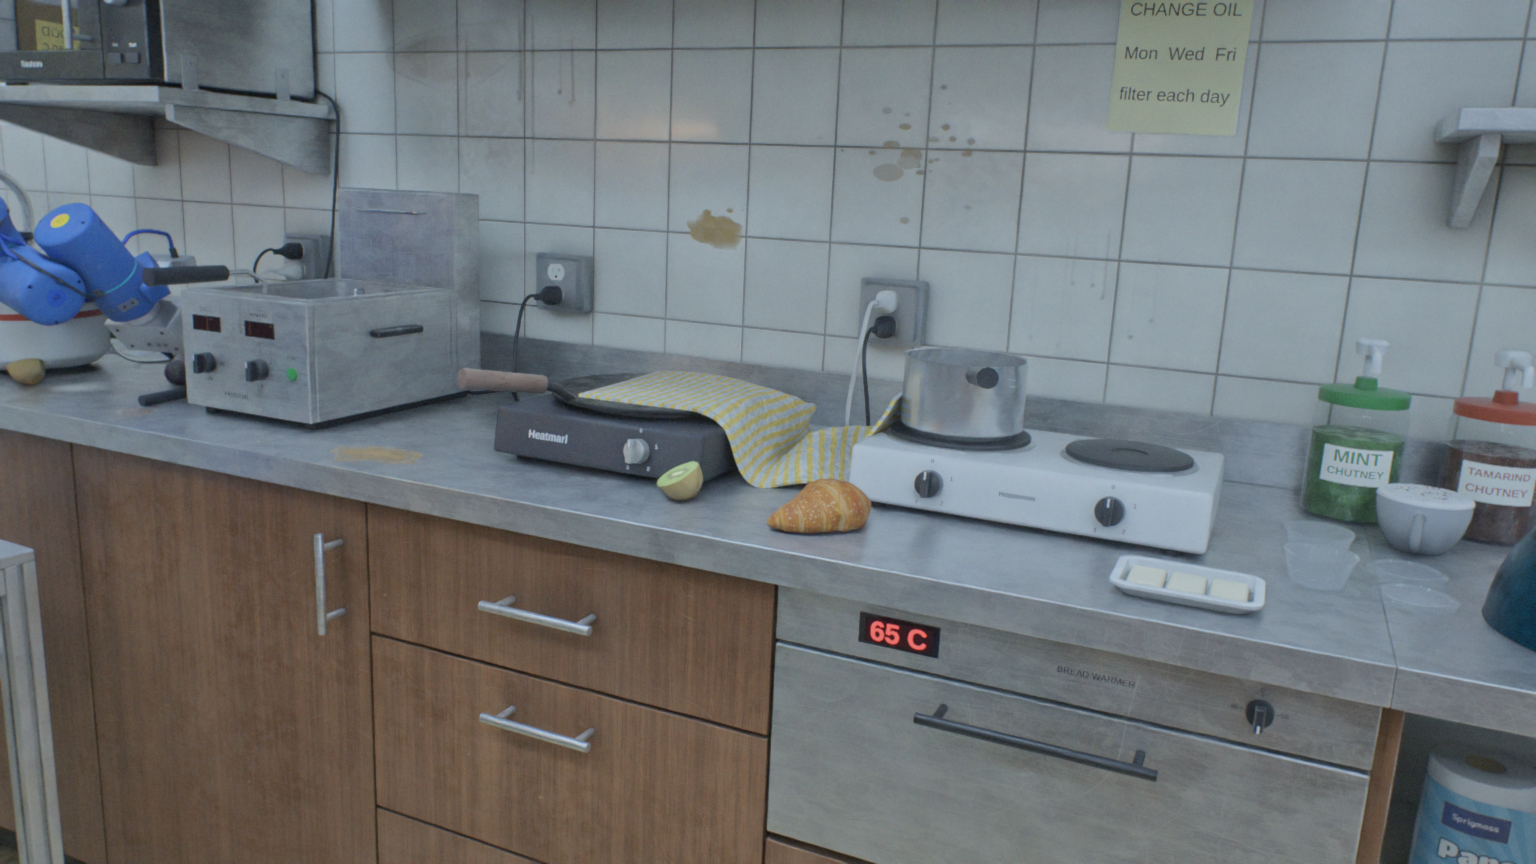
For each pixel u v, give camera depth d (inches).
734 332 74.62
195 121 75.94
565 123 77.39
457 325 74.49
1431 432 58.43
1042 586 44.19
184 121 75.20
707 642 50.94
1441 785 49.31
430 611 57.84
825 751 49.29
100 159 97.96
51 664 72.76
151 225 96.65
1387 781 40.48
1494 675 37.48
